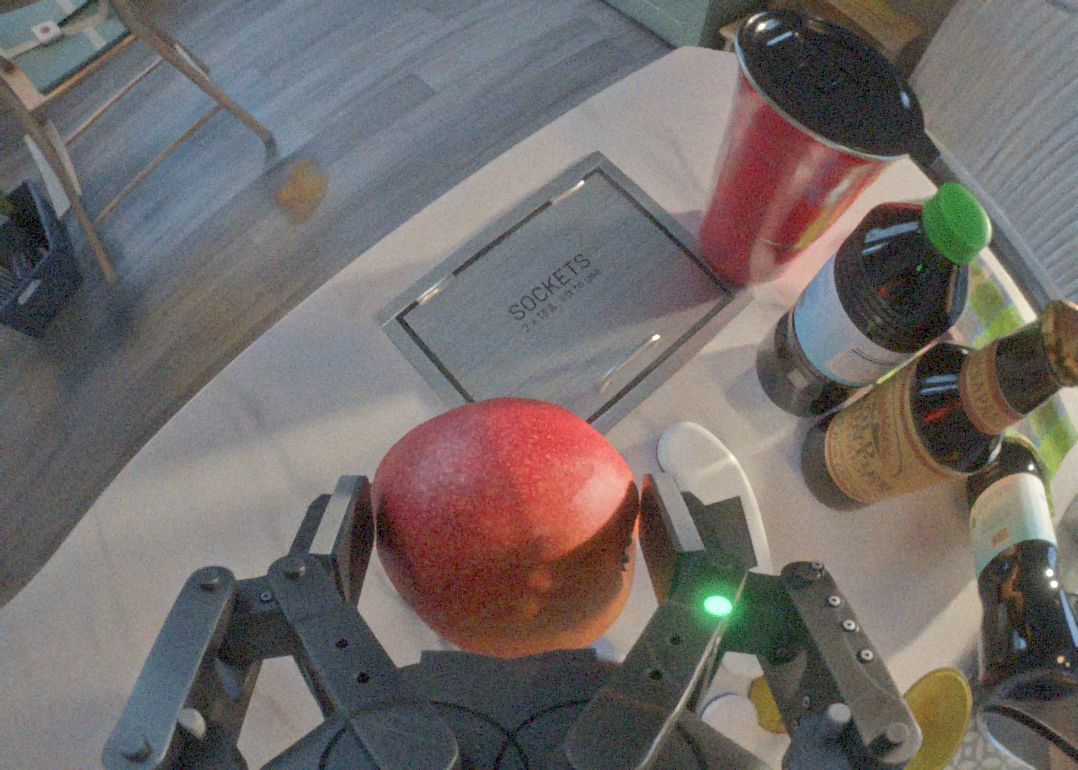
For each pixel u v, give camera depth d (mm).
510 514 144
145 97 1602
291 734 318
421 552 149
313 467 365
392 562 159
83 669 317
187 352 1343
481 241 405
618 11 1660
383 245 406
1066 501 359
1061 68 892
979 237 187
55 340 1352
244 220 1441
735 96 274
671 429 356
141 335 1355
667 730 83
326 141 1507
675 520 145
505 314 391
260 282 1392
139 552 345
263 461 365
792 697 111
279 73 1590
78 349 1344
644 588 348
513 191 418
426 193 1458
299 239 1424
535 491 146
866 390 382
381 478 170
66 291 1352
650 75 451
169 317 1368
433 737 78
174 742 75
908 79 1374
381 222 1435
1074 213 1036
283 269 1401
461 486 148
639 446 371
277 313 1370
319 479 363
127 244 1430
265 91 1569
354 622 102
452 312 391
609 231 409
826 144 233
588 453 158
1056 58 884
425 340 386
